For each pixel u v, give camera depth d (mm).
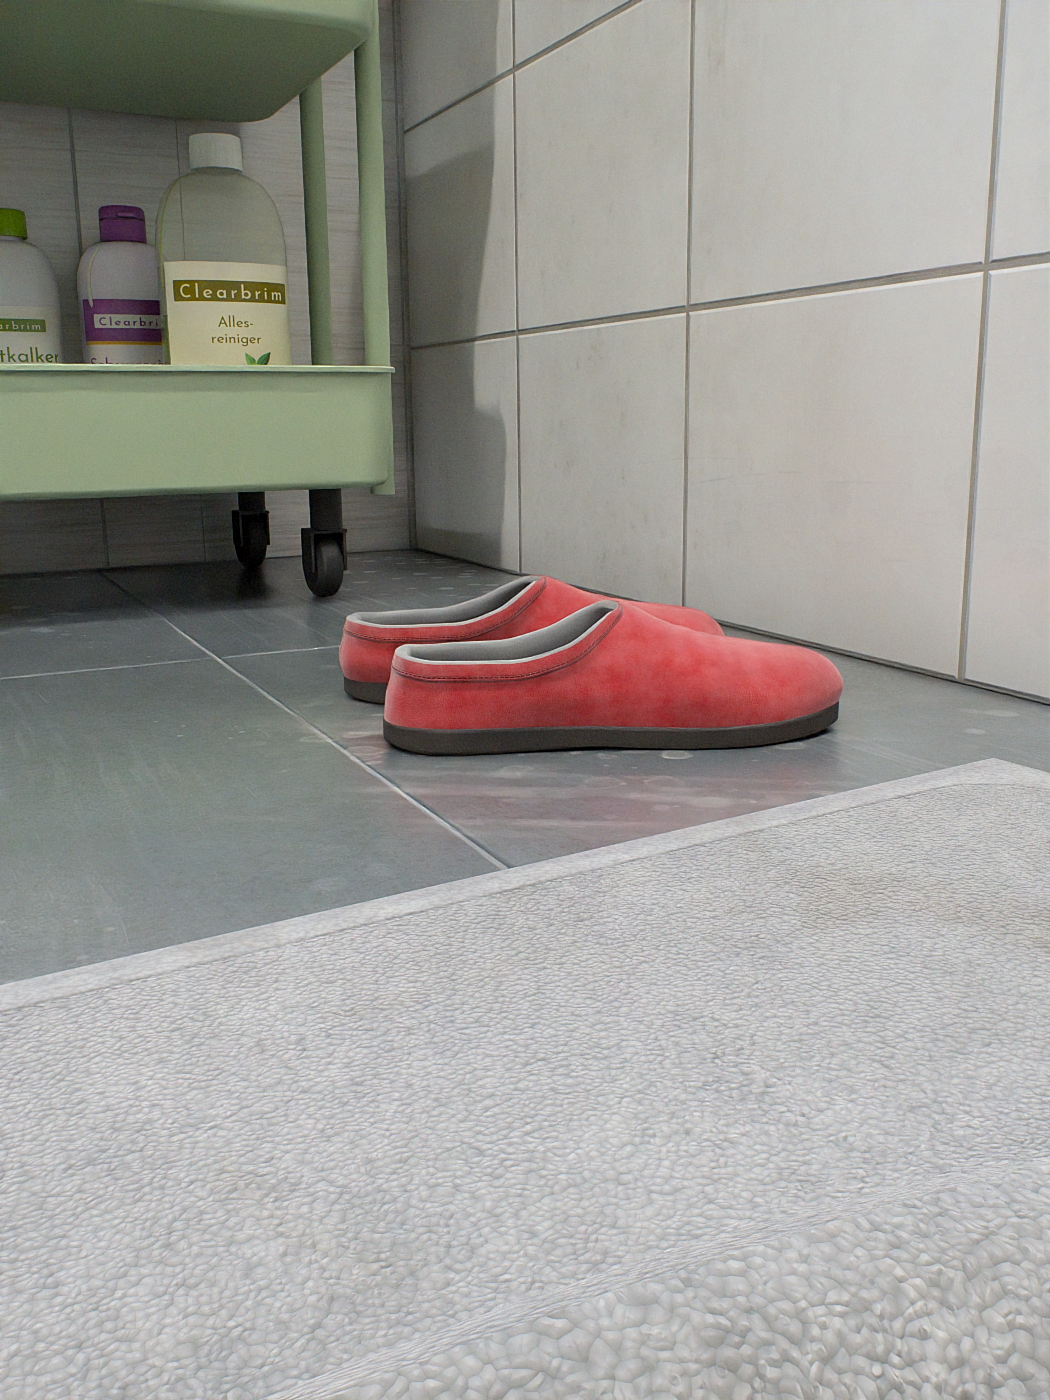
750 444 758
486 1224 196
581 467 948
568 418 958
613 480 908
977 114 578
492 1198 203
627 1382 115
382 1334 173
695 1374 118
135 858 391
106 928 338
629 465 886
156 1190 207
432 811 437
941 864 352
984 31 570
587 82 881
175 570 1130
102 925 340
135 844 404
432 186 1141
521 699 500
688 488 822
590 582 954
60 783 473
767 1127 223
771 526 748
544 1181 207
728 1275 128
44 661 712
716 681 505
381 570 1112
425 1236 194
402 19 1162
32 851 398
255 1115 229
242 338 956
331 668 682
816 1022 261
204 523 1178
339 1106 232
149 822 426
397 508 1262
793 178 697
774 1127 223
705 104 762
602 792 453
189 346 945
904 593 654
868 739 521
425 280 1178
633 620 510
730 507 783
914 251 622
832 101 663
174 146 1105
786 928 310
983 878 341
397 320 1225
